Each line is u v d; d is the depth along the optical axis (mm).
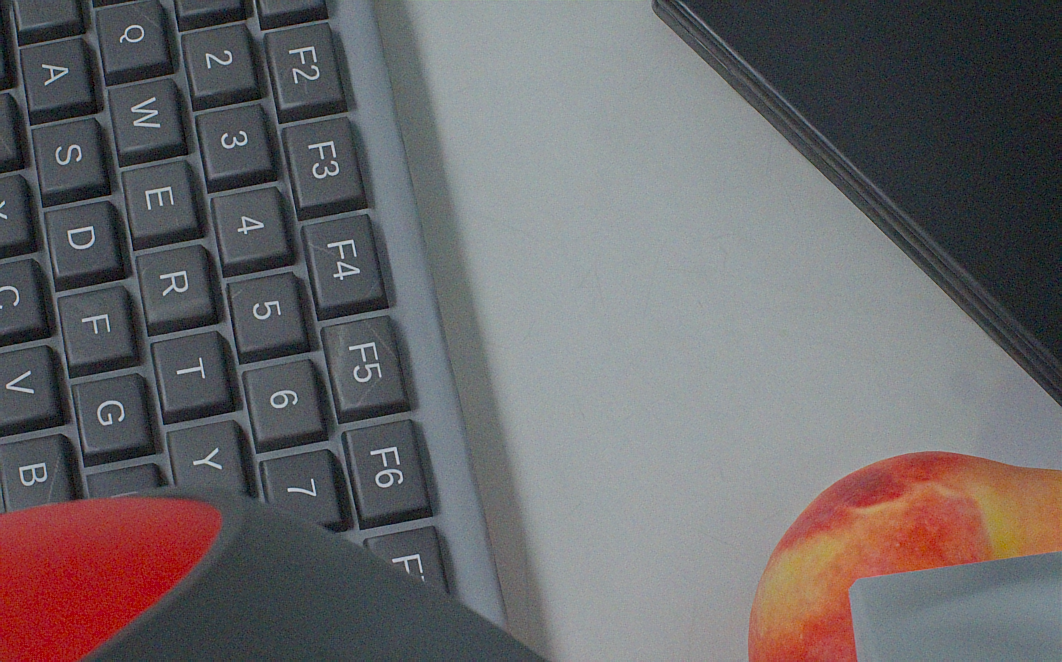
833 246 620
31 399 568
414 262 588
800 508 596
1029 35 626
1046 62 624
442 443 574
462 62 629
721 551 591
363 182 595
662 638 582
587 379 603
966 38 624
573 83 629
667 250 616
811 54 619
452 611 204
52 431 572
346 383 572
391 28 631
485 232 614
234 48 599
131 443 565
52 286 584
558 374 603
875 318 614
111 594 186
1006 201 609
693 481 596
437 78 627
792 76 616
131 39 599
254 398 570
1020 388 611
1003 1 629
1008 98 619
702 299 612
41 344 579
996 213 608
